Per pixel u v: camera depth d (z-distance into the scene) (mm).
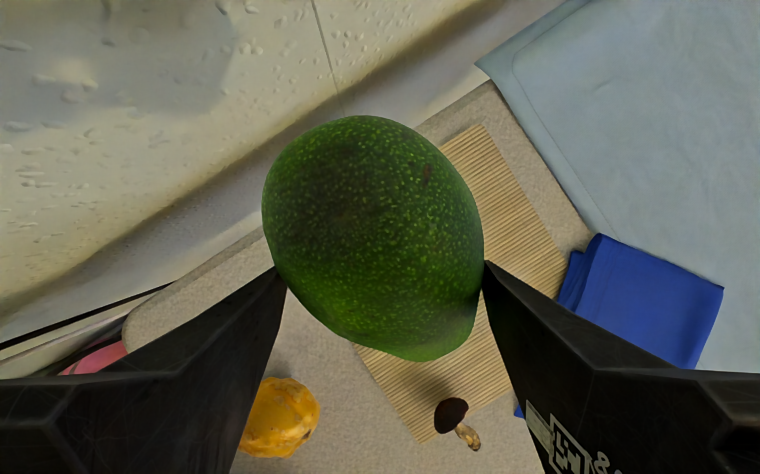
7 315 405
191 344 80
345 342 339
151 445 65
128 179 276
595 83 327
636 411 61
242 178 455
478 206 330
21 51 133
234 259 331
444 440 348
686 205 337
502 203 330
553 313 90
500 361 340
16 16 121
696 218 338
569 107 328
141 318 333
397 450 348
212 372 83
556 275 336
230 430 92
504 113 329
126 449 60
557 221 336
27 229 255
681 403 52
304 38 239
